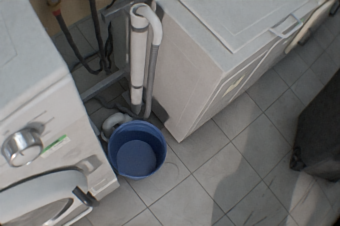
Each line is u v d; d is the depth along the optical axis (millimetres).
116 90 1760
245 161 1681
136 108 1512
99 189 1169
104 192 1294
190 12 909
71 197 633
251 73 1287
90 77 1773
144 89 1587
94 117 1674
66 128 413
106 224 1438
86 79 1764
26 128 312
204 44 864
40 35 293
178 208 1526
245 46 883
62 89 305
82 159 606
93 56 1835
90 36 1894
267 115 1823
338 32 2301
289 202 1601
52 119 344
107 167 863
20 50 282
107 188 1242
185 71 1043
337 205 1605
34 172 463
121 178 1555
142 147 1636
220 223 1514
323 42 2187
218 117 1773
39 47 286
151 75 1041
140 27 860
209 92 988
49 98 299
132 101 1439
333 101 1341
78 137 479
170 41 1000
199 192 1576
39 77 273
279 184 1644
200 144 1691
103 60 1067
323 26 2279
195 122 1319
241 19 899
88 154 606
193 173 1616
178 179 1592
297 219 1556
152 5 949
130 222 1461
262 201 1590
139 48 972
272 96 1885
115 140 1436
